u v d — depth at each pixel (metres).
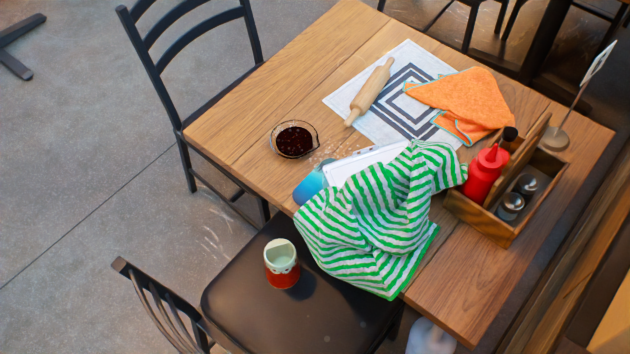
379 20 1.387
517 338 1.230
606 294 0.660
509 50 2.372
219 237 1.881
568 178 1.109
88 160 2.075
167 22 1.450
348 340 1.220
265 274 1.311
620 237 0.703
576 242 1.388
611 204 1.198
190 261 1.832
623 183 1.242
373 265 1.002
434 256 1.017
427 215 0.998
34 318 1.729
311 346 1.213
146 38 1.390
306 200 1.087
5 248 1.870
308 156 1.150
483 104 1.180
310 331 1.231
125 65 2.357
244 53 2.387
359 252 1.018
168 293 1.097
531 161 1.108
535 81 2.187
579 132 1.175
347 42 1.343
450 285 0.984
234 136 1.184
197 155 2.080
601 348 0.584
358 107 1.179
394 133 1.180
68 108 2.224
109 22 2.516
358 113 1.182
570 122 1.191
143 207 1.954
